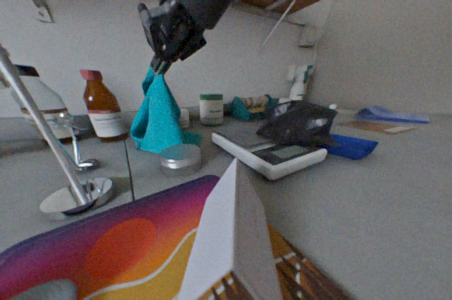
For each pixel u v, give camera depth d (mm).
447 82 578
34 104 142
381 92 693
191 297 82
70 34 370
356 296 106
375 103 714
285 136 281
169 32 219
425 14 588
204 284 75
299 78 700
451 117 528
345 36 751
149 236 139
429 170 246
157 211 165
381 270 120
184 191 195
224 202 110
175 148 259
